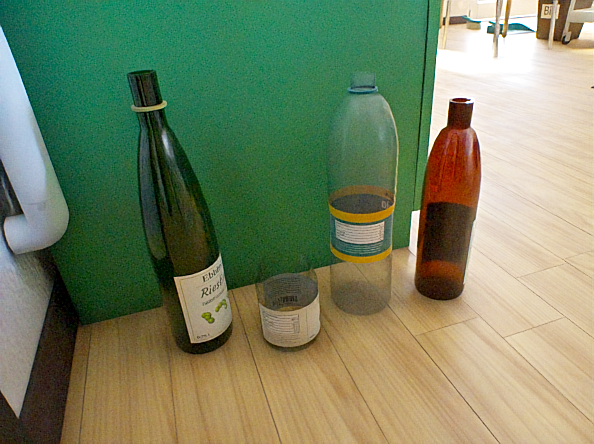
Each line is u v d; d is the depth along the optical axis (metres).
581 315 0.542
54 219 0.453
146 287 0.592
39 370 0.444
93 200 0.515
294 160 0.570
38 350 0.467
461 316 0.557
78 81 0.452
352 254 0.522
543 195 0.829
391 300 0.593
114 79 0.461
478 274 0.630
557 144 1.056
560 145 1.049
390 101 0.574
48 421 0.434
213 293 0.495
